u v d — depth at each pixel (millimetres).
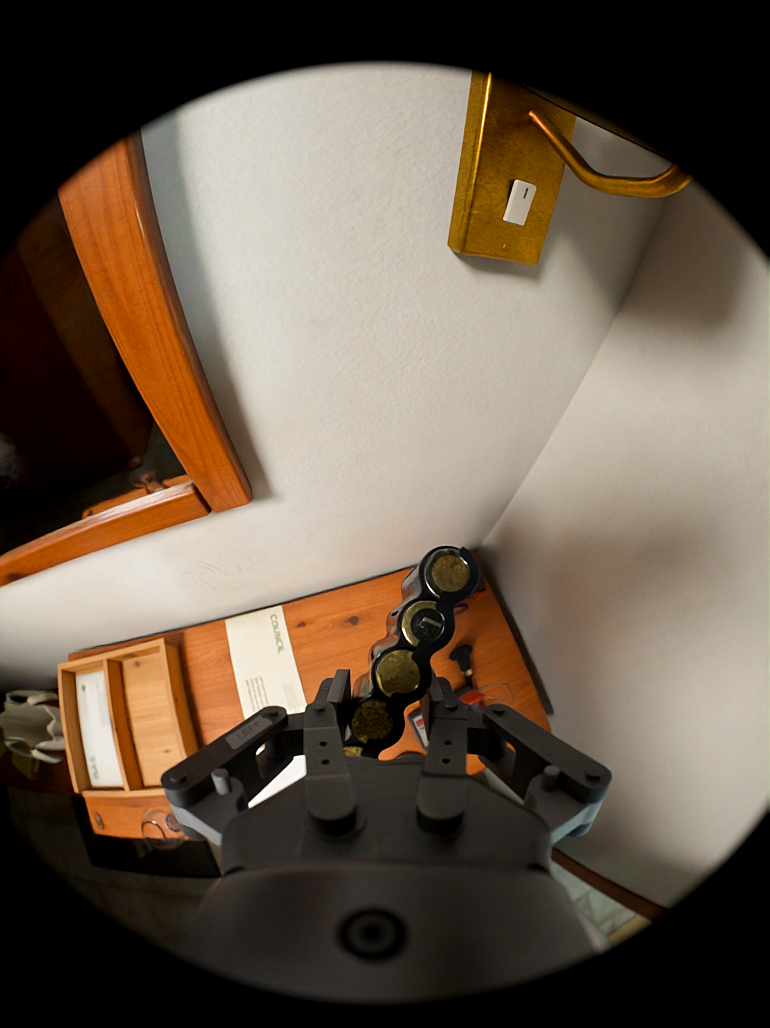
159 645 433
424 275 166
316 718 106
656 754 259
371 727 128
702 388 165
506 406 307
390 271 158
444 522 504
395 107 63
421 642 139
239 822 53
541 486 432
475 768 410
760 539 142
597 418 297
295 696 458
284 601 576
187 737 379
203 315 144
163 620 481
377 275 159
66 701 356
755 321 92
